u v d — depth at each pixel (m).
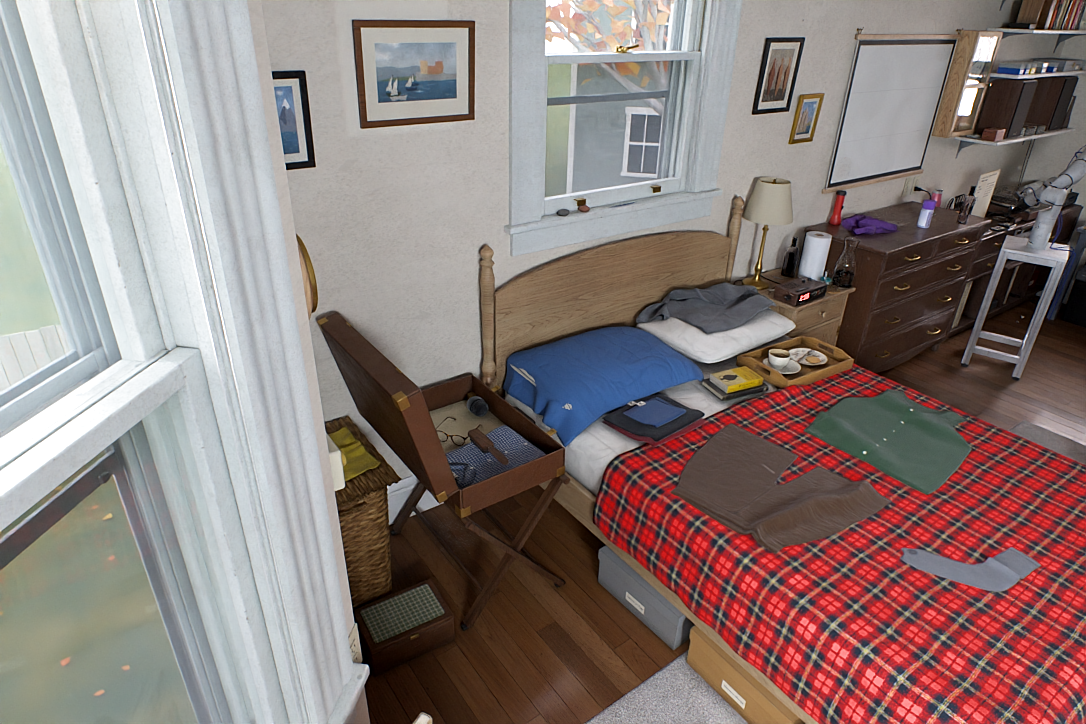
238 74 0.801
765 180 3.282
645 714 2.060
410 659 2.210
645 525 2.109
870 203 4.030
